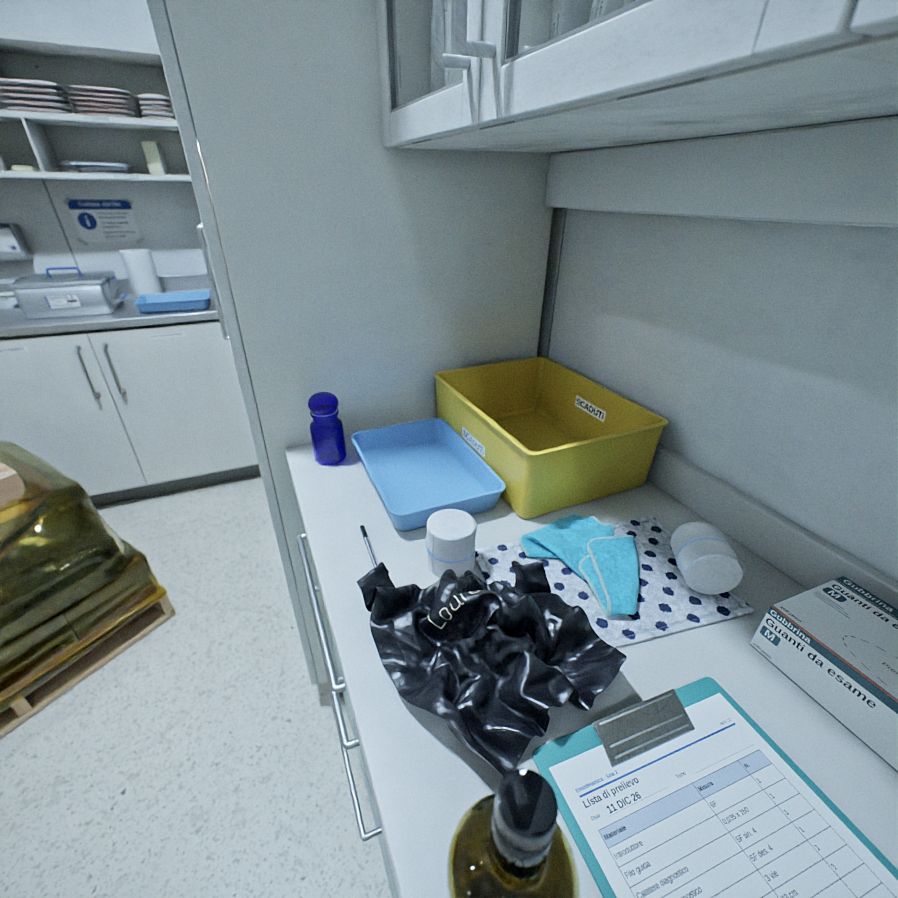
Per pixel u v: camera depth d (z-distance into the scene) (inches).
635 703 18.83
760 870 14.22
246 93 26.06
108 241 84.77
